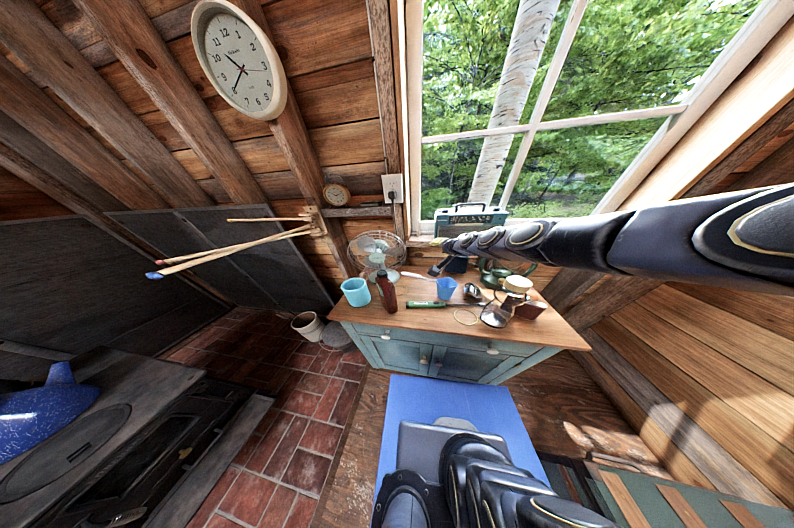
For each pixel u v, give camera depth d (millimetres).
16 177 800
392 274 701
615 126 3953
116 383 555
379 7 318
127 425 448
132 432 434
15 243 739
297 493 606
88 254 900
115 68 566
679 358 584
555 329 425
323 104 536
